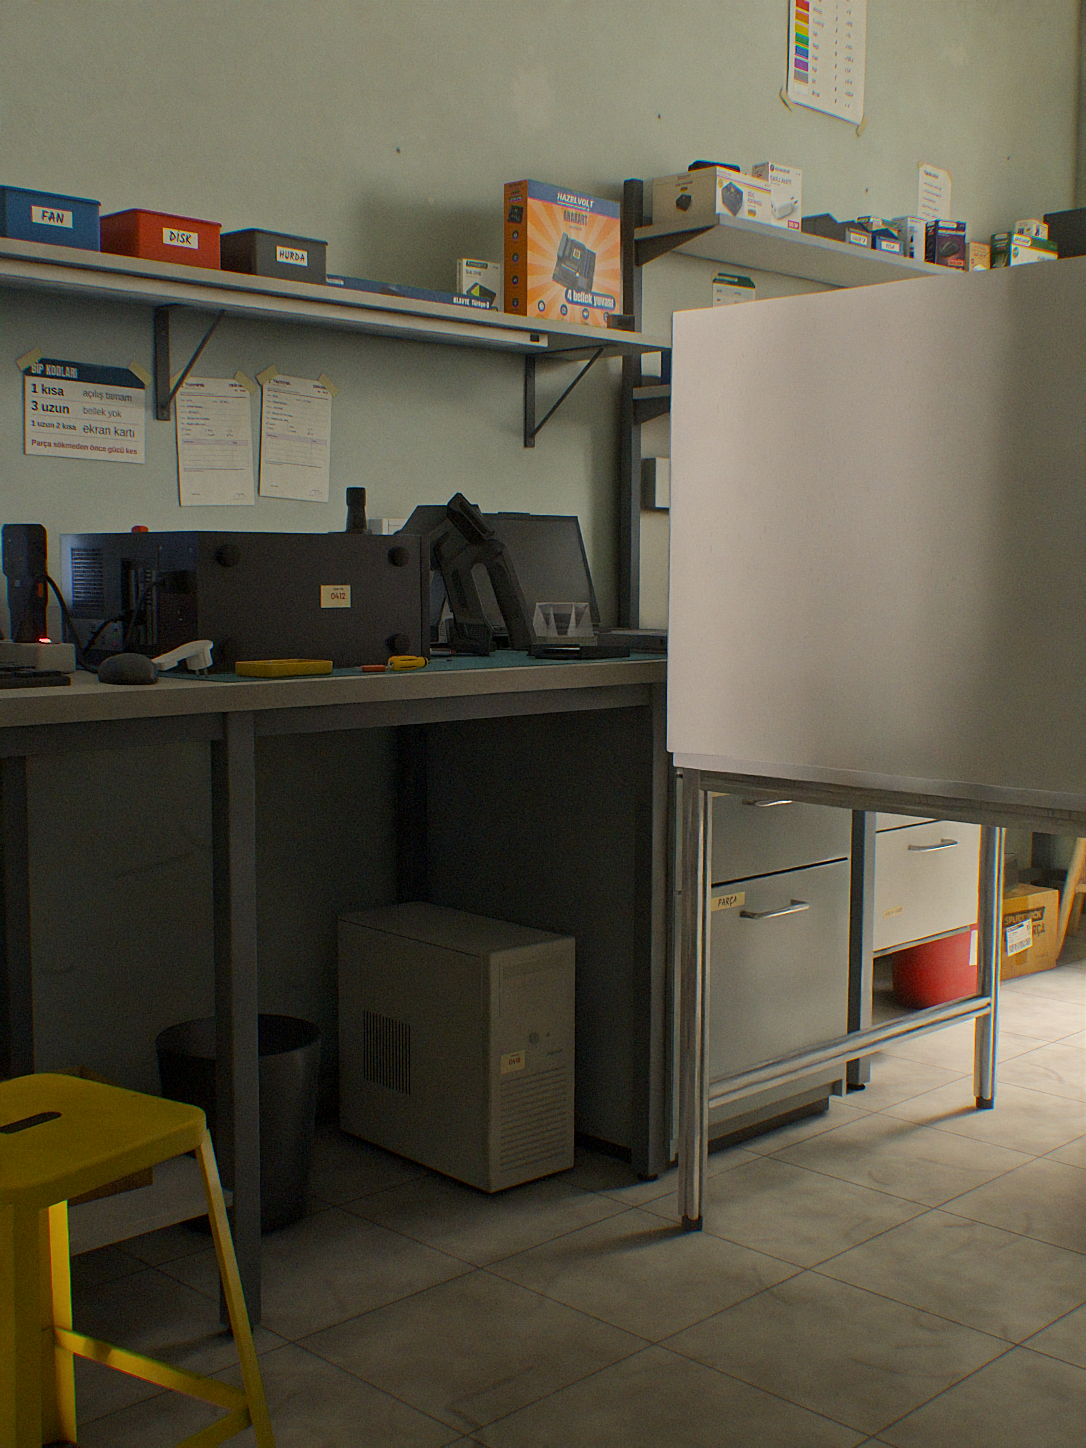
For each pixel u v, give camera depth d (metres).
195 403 2.802
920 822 3.360
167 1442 1.927
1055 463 2.015
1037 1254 2.464
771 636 2.334
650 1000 2.711
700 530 2.416
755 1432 1.954
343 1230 2.545
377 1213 2.612
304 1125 2.555
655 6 3.519
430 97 3.111
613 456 3.527
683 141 3.610
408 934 2.784
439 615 2.901
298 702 2.120
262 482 2.908
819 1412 2.000
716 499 2.393
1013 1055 3.472
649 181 3.544
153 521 2.764
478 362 3.242
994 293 2.060
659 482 3.530
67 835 2.694
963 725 2.134
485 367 3.255
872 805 2.257
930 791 2.179
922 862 3.375
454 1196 2.684
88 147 2.634
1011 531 2.060
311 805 3.035
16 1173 1.491
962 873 3.486
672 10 3.556
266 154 2.867
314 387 2.971
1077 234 4.471
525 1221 2.582
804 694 2.307
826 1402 2.024
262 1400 1.698
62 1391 1.887
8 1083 1.750
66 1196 1.503
